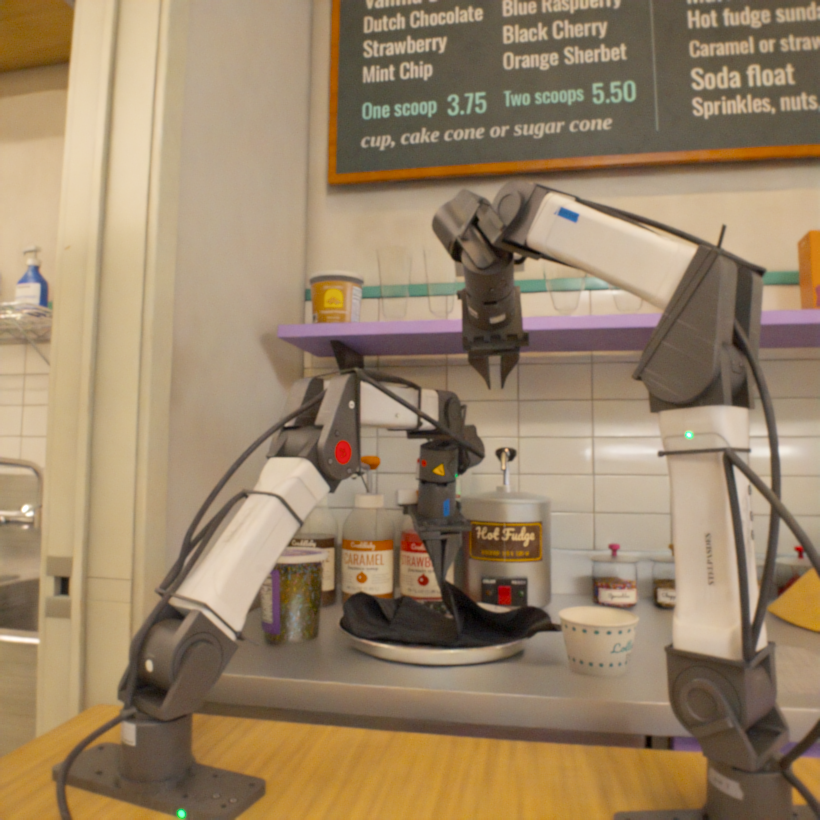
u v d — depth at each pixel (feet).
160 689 2.004
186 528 3.185
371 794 1.877
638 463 4.407
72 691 2.666
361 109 4.854
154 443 2.811
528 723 2.423
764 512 4.237
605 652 2.635
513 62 4.674
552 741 2.476
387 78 4.838
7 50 5.336
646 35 4.517
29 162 5.520
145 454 2.755
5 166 5.563
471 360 2.630
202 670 1.900
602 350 4.413
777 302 4.328
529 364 4.598
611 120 4.513
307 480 2.325
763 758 1.536
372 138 4.819
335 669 2.734
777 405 4.276
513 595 3.622
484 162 4.651
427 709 2.494
